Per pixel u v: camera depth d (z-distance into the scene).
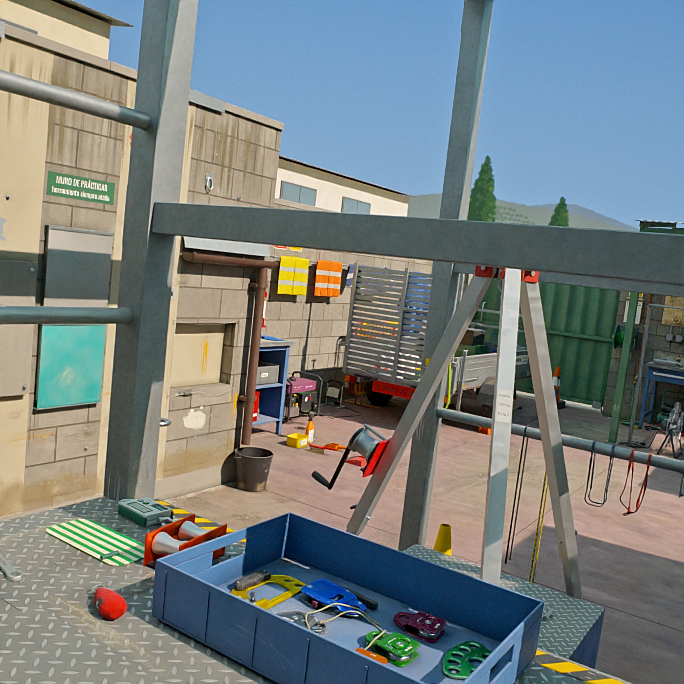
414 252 1.386
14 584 1.375
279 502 4.835
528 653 1.258
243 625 1.175
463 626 1.382
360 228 1.454
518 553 4.381
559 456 2.546
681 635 3.499
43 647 1.160
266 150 4.931
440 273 3.323
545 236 1.241
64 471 3.942
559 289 10.571
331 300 8.327
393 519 4.750
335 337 8.512
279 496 4.958
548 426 2.502
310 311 8.015
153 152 1.779
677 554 4.648
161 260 1.846
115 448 1.887
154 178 1.787
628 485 6.261
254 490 4.985
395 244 1.409
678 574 4.301
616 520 5.236
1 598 1.316
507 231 1.279
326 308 8.267
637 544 4.763
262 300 4.971
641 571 4.291
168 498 4.647
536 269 1.253
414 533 3.431
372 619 1.360
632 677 3.059
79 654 1.154
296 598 1.426
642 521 5.275
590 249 1.198
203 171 4.474
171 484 4.651
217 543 1.421
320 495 5.079
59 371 3.783
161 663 1.171
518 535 4.701
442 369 2.493
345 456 2.731
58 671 1.100
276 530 1.582
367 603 1.415
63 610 1.301
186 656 1.200
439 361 2.481
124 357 1.858
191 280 4.530
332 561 1.554
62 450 3.911
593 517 5.250
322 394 8.462
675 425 7.719
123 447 1.869
